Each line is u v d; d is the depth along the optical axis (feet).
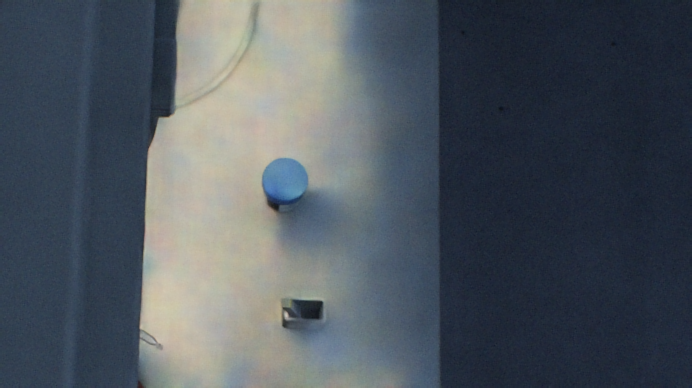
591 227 6.858
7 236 1.103
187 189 3.740
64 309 1.090
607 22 7.121
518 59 7.060
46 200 1.111
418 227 3.733
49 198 1.111
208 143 3.773
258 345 3.644
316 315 3.657
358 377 3.631
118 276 2.218
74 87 1.134
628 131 6.983
